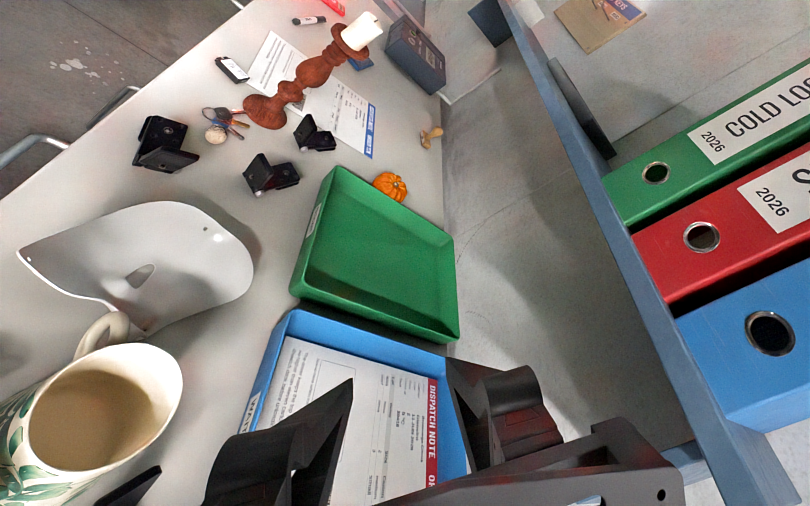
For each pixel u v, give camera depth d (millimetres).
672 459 342
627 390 566
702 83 852
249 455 103
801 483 418
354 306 559
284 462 104
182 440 354
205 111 567
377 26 598
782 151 389
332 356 516
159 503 321
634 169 452
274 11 861
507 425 118
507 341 729
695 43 945
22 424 230
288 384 450
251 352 443
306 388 465
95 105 1252
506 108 1266
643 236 392
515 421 119
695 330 314
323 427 133
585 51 1181
